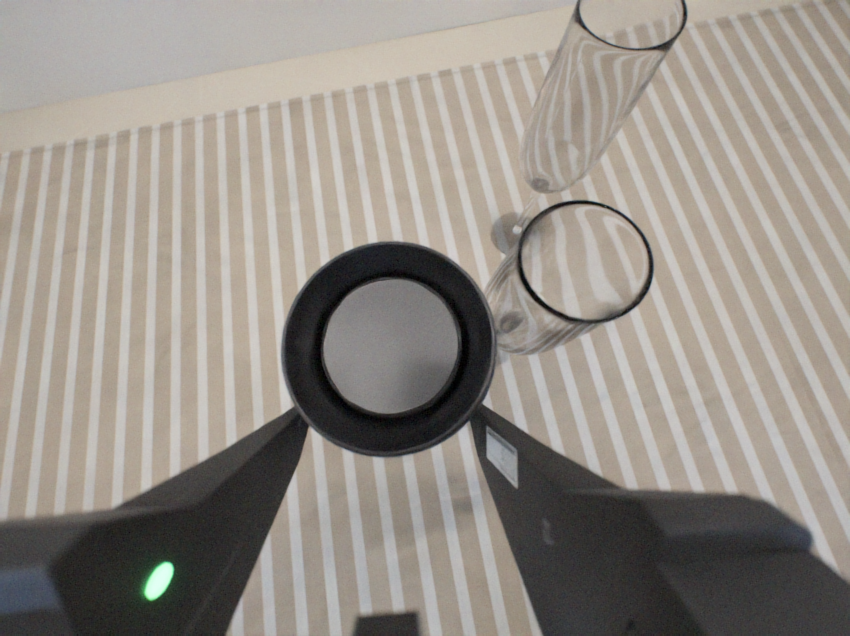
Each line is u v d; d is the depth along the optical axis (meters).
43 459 0.316
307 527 0.291
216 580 0.067
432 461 0.300
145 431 0.318
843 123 0.367
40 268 0.367
